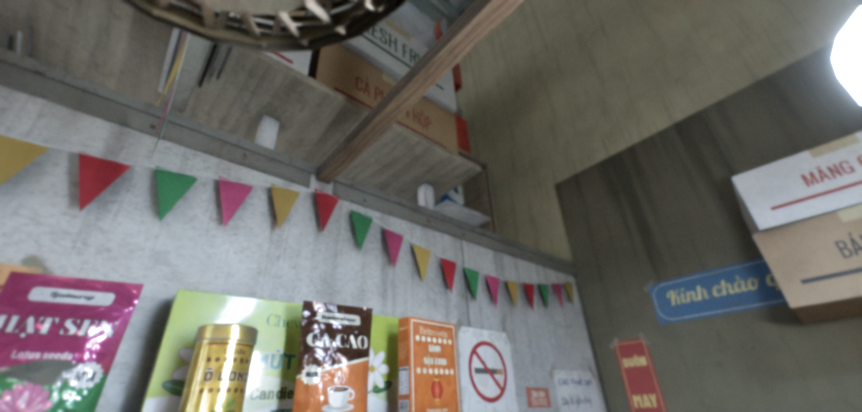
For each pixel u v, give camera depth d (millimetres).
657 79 1697
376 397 738
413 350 733
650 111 1679
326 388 592
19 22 703
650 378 1376
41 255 559
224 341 519
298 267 826
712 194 1396
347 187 1011
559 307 1510
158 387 530
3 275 522
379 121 773
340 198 980
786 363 1118
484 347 1117
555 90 2163
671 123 1590
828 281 829
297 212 880
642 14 1857
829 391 1036
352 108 951
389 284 977
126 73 820
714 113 1471
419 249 1062
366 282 931
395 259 983
